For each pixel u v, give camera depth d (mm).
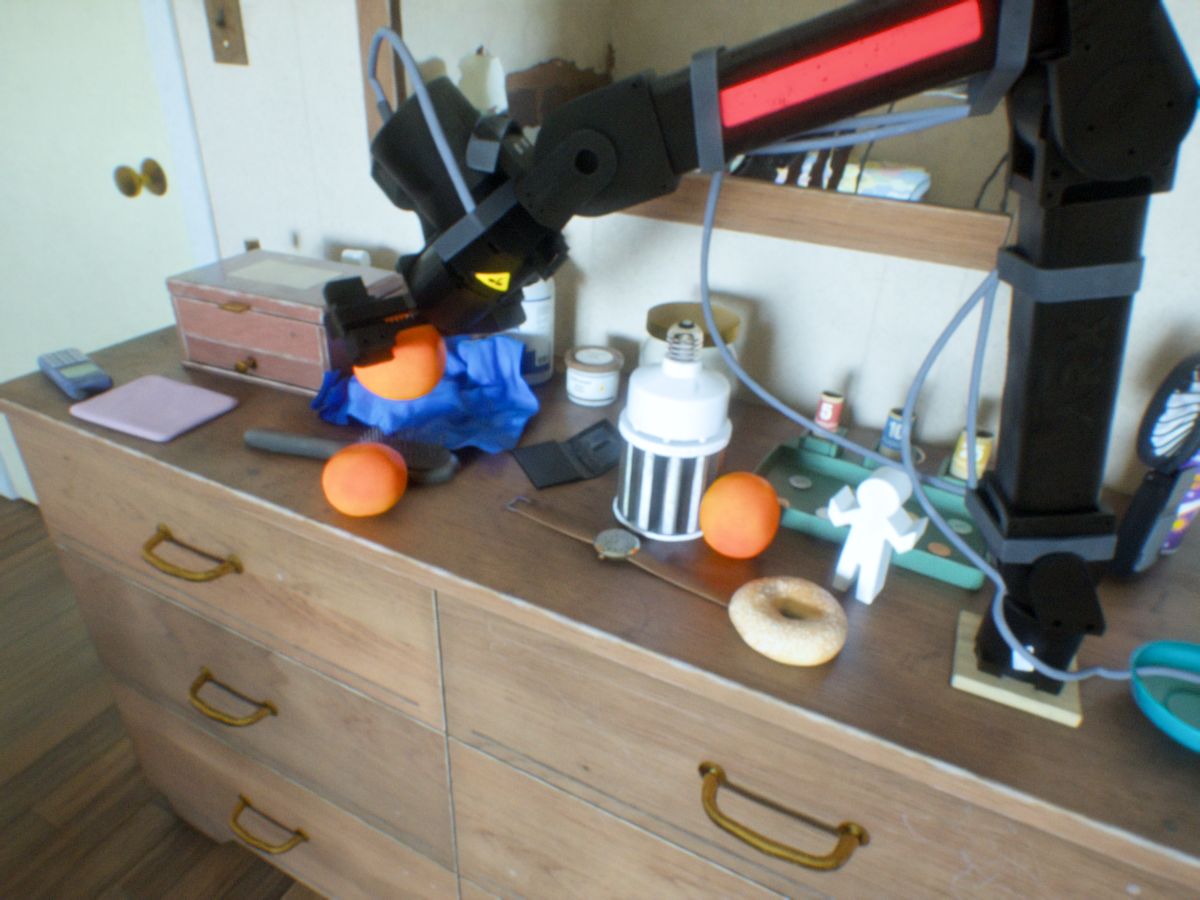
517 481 752
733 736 571
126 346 1002
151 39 1128
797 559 661
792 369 908
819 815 566
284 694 876
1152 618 611
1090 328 402
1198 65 626
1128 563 629
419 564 636
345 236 1138
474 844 825
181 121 1173
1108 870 471
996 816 492
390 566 654
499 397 875
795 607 581
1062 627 481
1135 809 457
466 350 870
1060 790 467
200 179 1210
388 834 916
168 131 1196
